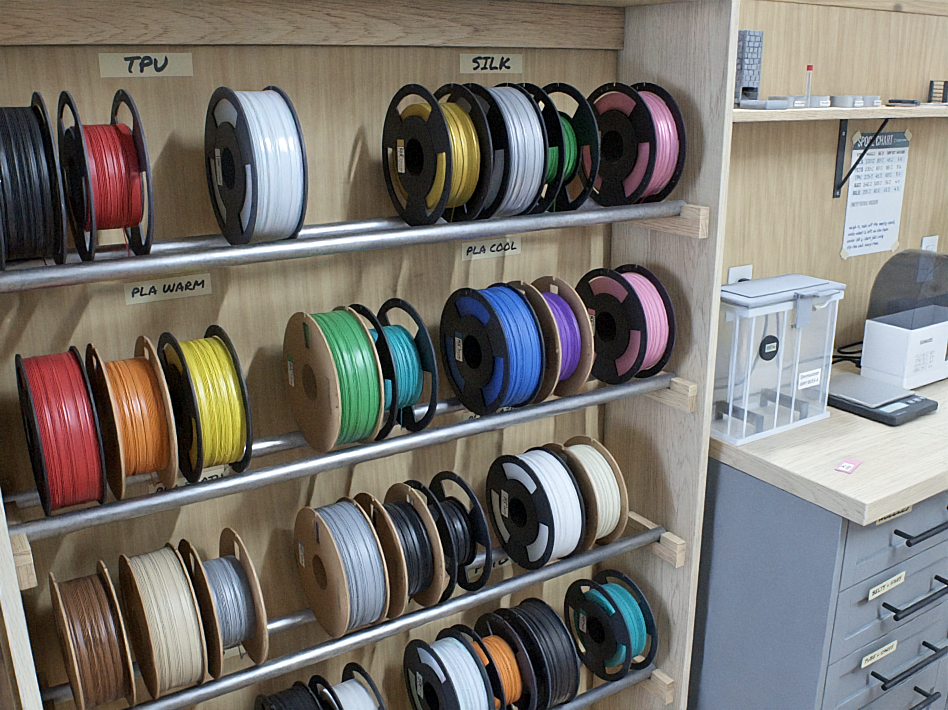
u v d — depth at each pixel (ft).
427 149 4.025
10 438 3.895
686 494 5.263
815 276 6.636
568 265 5.343
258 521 4.655
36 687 3.357
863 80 6.395
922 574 5.276
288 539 4.778
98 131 3.307
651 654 5.526
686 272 4.973
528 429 5.491
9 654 4.111
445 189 3.950
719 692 5.567
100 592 3.762
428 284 4.856
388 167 4.383
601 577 5.840
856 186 6.631
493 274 5.069
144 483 4.276
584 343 4.629
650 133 4.492
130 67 3.787
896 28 6.458
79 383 3.399
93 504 4.166
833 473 4.772
